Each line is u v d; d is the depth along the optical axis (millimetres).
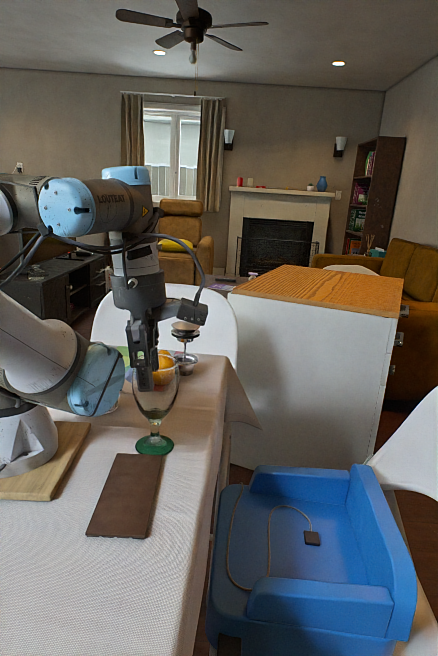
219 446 904
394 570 628
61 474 586
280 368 1662
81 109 5380
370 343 1499
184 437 712
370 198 4610
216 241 5811
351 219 5356
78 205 447
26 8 3416
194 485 598
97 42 4111
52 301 2998
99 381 509
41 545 484
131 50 4281
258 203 5308
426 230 3824
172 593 436
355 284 1888
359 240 5381
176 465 638
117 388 547
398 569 629
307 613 623
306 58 4176
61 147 5522
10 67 5251
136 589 438
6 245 3114
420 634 742
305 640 639
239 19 3349
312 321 1563
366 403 1560
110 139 5473
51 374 460
